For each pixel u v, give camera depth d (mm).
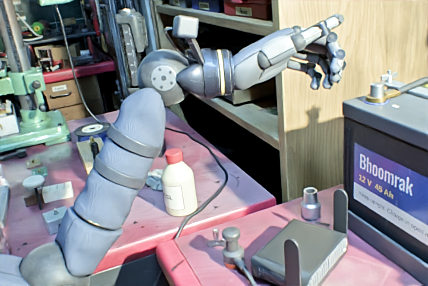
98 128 1200
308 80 799
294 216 697
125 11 960
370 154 578
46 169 1089
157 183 935
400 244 567
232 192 892
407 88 598
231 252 590
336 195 582
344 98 845
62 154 1177
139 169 572
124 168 563
